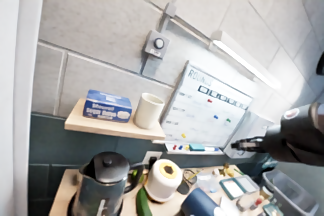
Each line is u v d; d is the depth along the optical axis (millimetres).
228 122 760
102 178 315
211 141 777
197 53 502
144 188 567
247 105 764
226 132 799
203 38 487
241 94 696
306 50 799
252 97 742
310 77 991
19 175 269
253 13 520
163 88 512
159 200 507
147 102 373
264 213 704
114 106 349
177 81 523
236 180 853
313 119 165
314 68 954
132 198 503
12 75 190
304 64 864
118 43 385
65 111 407
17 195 287
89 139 483
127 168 377
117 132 343
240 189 815
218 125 734
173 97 526
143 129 401
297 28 670
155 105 378
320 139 163
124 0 342
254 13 521
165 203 541
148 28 398
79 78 383
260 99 821
